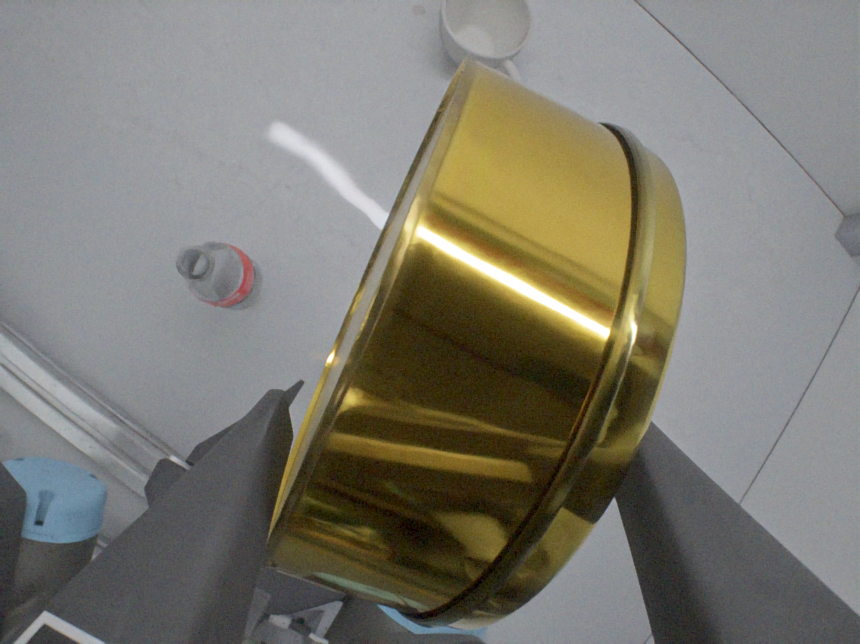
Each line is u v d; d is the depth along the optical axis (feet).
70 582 0.246
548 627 1.860
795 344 2.061
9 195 1.553
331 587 0.417
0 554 0.733
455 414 0.314
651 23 1.957
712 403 1.980
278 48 1.706
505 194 0.332
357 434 0.312
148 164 1.631
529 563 0.347
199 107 1.660
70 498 0.836
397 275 0.305
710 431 1.982
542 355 0.319
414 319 0.306
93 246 1.603
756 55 1.788
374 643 0.977
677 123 1.965
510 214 0.328
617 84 1.921
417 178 0.565
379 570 0.366
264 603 0.818
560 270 0.328
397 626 0.984
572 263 0.332
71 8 1.582
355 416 0.309
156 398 1.634
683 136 1.969
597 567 1.894
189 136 1.655
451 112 0.341
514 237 0.325
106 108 1.607
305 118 1.721
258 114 1.694
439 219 0.314
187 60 1.653
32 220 1.567
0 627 0.749
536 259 0.326
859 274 2.135
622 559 1.913
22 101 1.559
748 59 1.828
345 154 1.743
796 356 2.062
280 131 1.706
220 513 0.291
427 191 0.313
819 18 1.492
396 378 0.307
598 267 0.336
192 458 1.081
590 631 1.889
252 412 0.369
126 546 0.266
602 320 0.330
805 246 2.076
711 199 1.988
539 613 1.853
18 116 1.557
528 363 0.318
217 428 1.667
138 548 0.266
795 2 1.506
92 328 1.601
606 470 0.329
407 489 0.325
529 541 0.334
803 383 2.069
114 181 1.615
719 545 0.274
